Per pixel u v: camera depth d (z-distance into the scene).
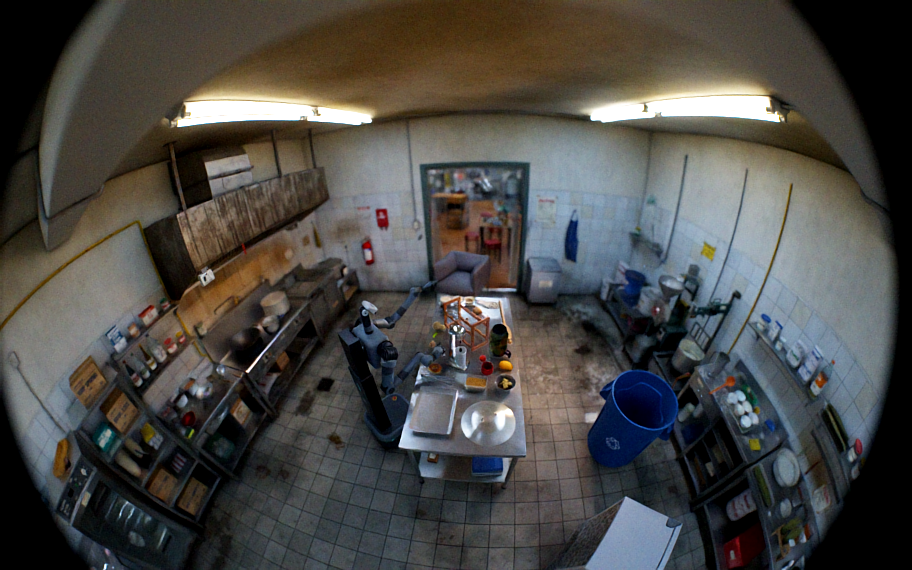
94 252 0.820
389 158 3.589
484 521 1.581
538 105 2.300
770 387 1.015
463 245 6.599
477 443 1.470
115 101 0.105
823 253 0.525
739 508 0.703
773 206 1.024
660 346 2.504
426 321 3.963
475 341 2.321
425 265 4.451
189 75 0.187
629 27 0.442
